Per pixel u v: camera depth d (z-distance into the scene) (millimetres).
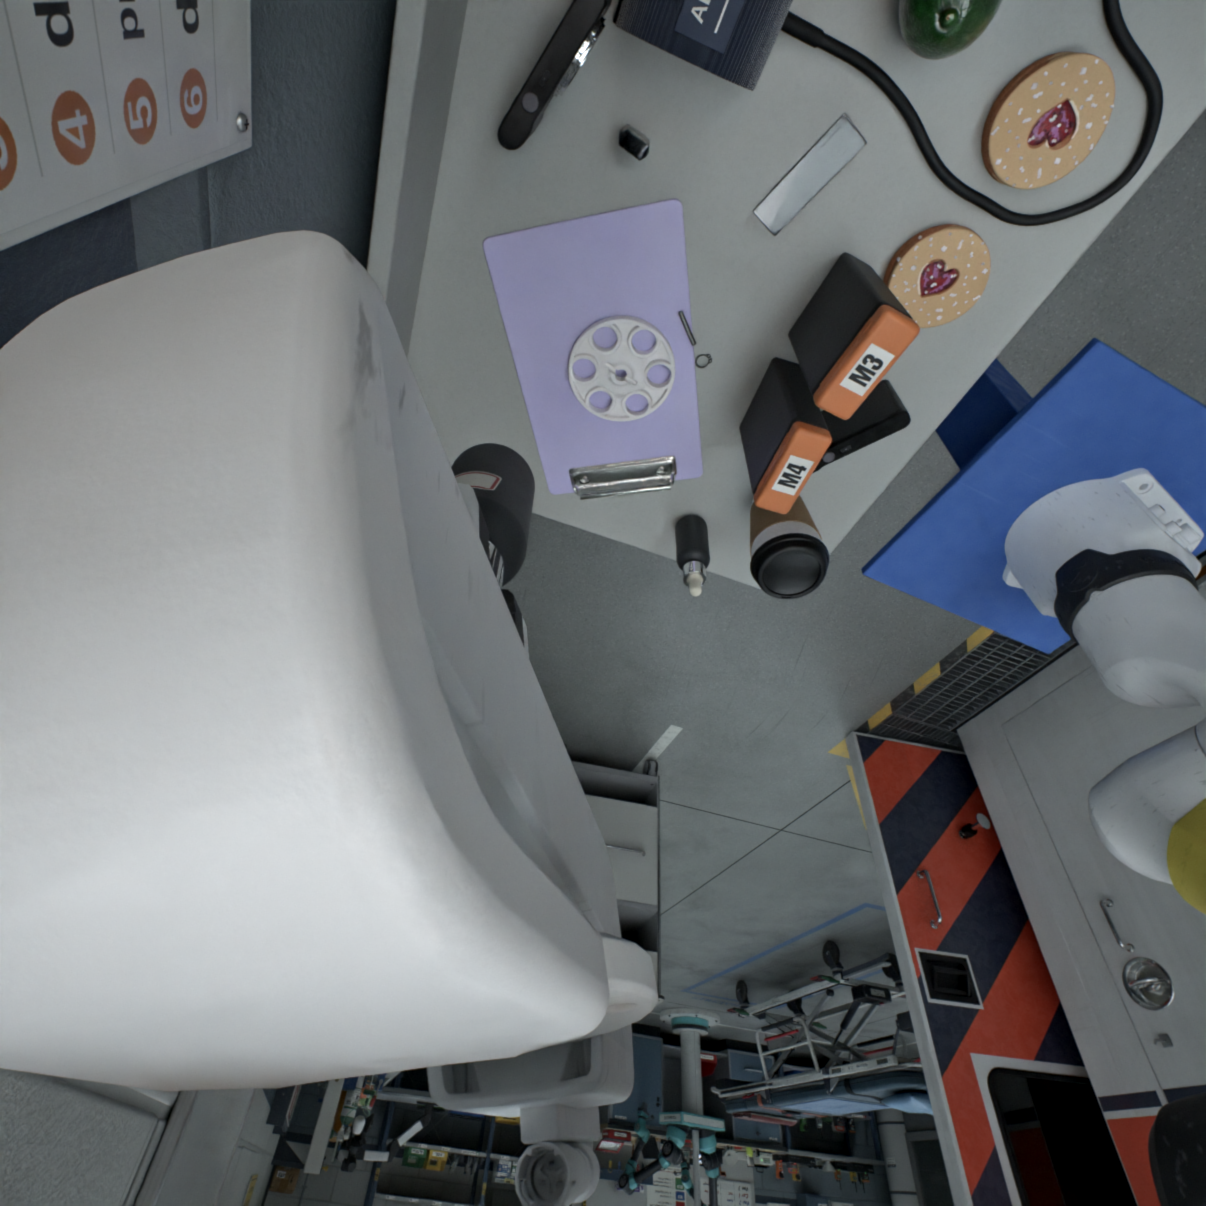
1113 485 666
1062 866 1727
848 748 2271
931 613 1841
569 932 57
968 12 307
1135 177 395
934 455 1478
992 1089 1534
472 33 377
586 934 63
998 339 477
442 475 85
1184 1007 1367
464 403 561
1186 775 495
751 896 3481
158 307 56
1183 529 656
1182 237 1110
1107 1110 1445
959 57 363
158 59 166
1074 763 1782
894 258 440
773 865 3167
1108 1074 1467
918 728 2248
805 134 398
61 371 52
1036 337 1263
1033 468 676
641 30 335
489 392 551
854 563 1735
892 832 2007
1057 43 353
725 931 3925
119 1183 487
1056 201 409
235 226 248
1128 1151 1382
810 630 1939
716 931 3938
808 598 1844
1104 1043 1496
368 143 361
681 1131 4879
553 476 605
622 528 645
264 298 53
